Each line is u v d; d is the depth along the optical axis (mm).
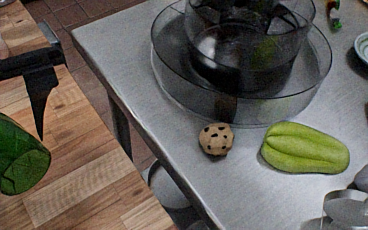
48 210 448
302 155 495
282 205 477
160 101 570
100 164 489
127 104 565
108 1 2129
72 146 503
